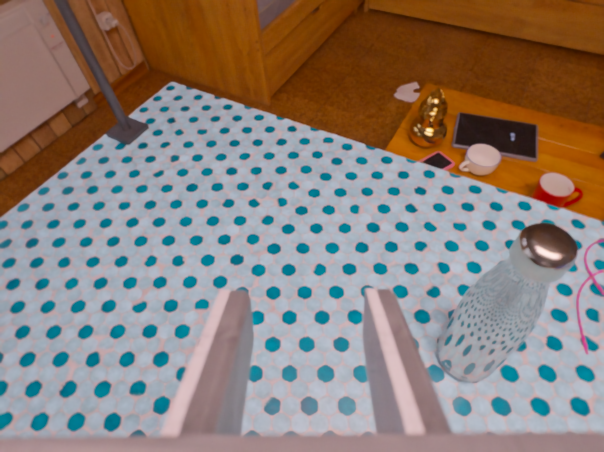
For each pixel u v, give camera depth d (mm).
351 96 2136
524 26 2292
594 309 536
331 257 605
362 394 486
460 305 413
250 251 619
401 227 633
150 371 515
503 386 483
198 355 91
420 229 629
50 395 503
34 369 524
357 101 2107
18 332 556
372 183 692
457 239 614
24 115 1768
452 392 482
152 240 641
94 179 731
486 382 487
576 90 2073
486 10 2327
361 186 689
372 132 1955
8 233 664
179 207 680
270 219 655
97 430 476
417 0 2473
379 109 2058
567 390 477
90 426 479
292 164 729
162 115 835
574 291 553
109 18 2019
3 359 534
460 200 660
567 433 58
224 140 778
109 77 2173
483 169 1137
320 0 2191
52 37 1754
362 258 602
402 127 1331
